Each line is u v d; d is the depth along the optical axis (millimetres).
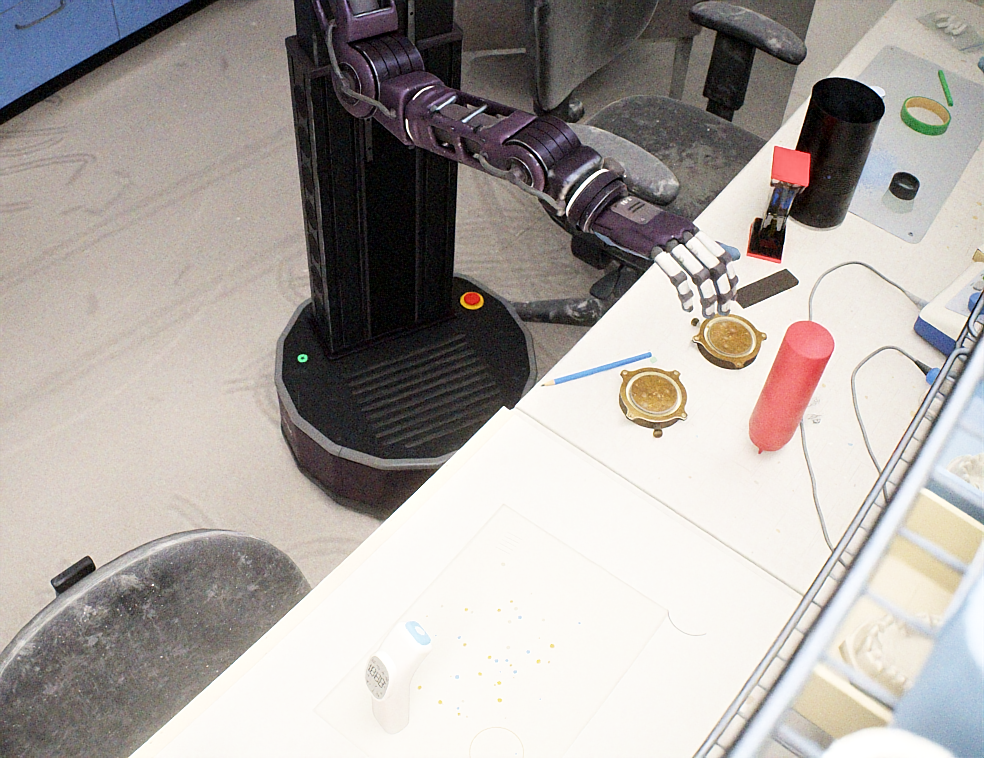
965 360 295
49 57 2973
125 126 3000
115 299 2513
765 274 1320
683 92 2980
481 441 1160
